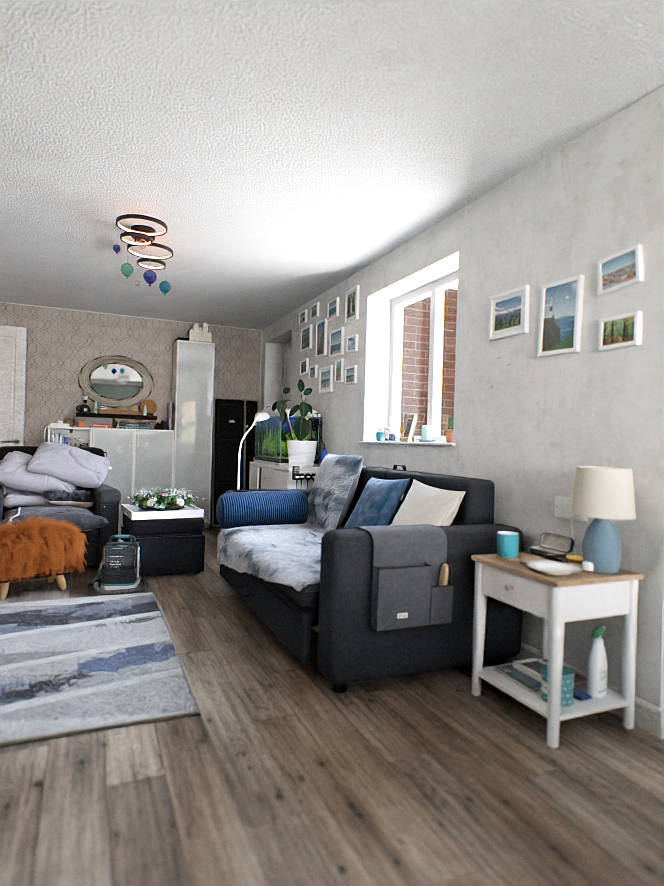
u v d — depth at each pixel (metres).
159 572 3.939
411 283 3.726
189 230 3.510
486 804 1.543
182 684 2.211
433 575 2.272
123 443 5.744
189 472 6.010
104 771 1.645
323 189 2.887
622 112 2.142
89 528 3.946
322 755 1.761
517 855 1.354
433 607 2.218
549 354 2.423
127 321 6.030
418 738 1.879
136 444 5.795
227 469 6.368
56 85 2.089
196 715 1.993
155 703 2.047
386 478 3.327
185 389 5.982
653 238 2.009
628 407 2.085
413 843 1.384
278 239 3.623
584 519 2.233
